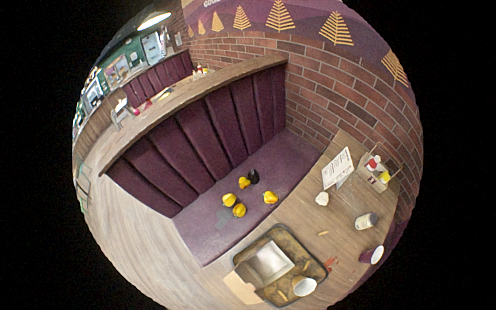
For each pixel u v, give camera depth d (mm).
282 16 517
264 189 882
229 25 839
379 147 561
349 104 615
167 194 678
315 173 607
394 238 345
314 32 477
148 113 481
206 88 528
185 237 709
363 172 530
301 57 666
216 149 774
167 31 1751
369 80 420
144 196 565
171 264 884
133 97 1465
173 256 945
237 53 1047
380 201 444
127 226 1084
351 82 522
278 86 857
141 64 3725
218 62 1356
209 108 624
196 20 1024
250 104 777
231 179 946
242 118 793
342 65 501
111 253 681
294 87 872
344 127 734
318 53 563
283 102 982
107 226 996
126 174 451
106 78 2633
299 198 546
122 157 422
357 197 496
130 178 473
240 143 887
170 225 1153
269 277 352
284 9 463
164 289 639
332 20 334
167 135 535
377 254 218
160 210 679
